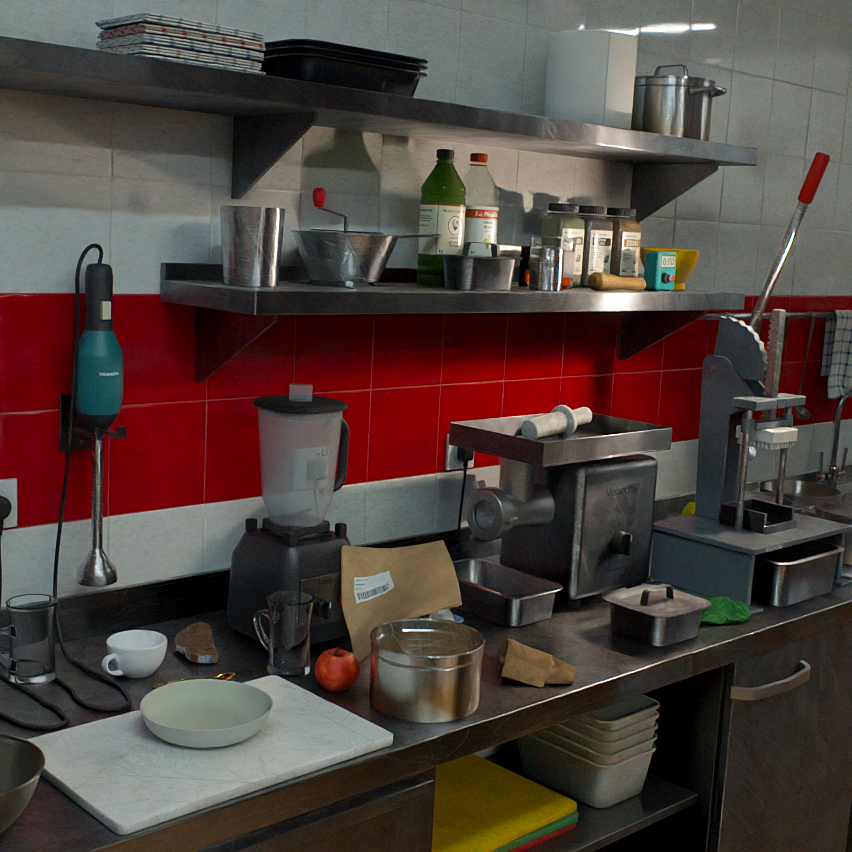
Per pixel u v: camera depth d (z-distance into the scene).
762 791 2.541
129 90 1.856
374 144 2.452
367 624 2.128
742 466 2.622
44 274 2.025
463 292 2.267
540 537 2.497
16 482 2.037
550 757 2.448
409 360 2.604
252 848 1.598
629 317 3.047
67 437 2.092
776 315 2.618
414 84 2.172
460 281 2.319
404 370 2.599
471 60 2.594
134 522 2.211
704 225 3.244
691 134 2.736
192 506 2.290
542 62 2.739
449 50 2.548
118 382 2.037
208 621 2.280
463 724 1.864
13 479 2.034
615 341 3.065
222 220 2.056
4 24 1.918
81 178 2.043
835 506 2.998
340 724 1.803
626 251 2.818
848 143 3.672
